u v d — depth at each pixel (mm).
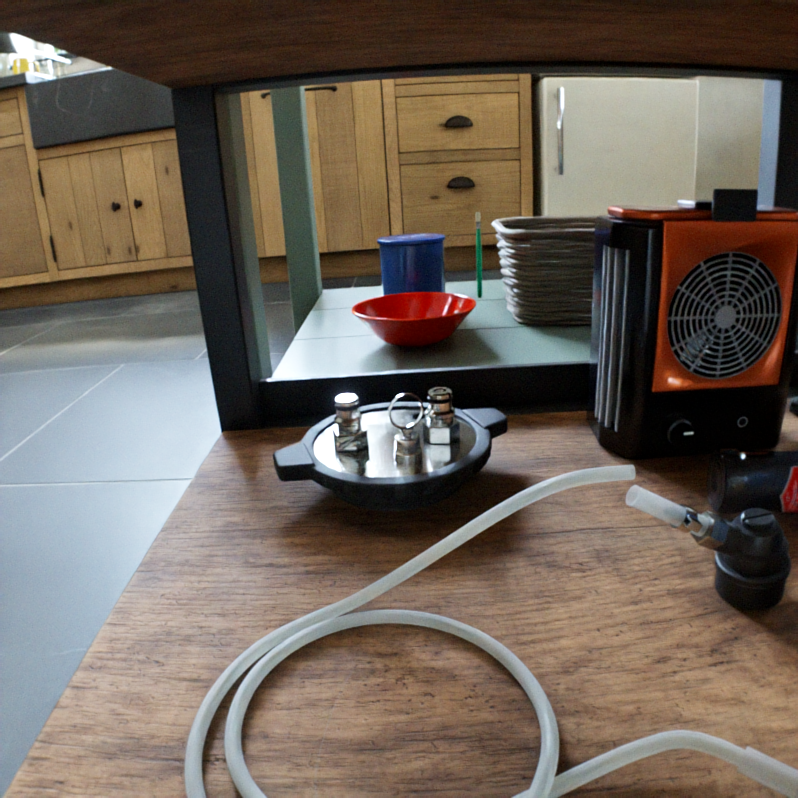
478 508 371
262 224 2175
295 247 1084
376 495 351
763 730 199
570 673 240
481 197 2137
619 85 1946
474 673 246
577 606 279
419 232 2186
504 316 869
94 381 1252
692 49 350
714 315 374
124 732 221
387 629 275
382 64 397
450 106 2020
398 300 813
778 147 497
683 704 217
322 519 371
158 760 208
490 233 2208
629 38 327
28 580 590
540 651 254
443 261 889
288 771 204
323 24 278
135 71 333
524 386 523
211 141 426
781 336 376
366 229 2182
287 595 303
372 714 228
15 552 640
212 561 333
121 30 243
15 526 695
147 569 328
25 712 422
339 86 1995
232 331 481
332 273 2292
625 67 406
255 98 2008
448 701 232
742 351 381
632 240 365
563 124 2001
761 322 384
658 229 353
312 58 359
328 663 256
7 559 627
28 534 677
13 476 830
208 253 458
